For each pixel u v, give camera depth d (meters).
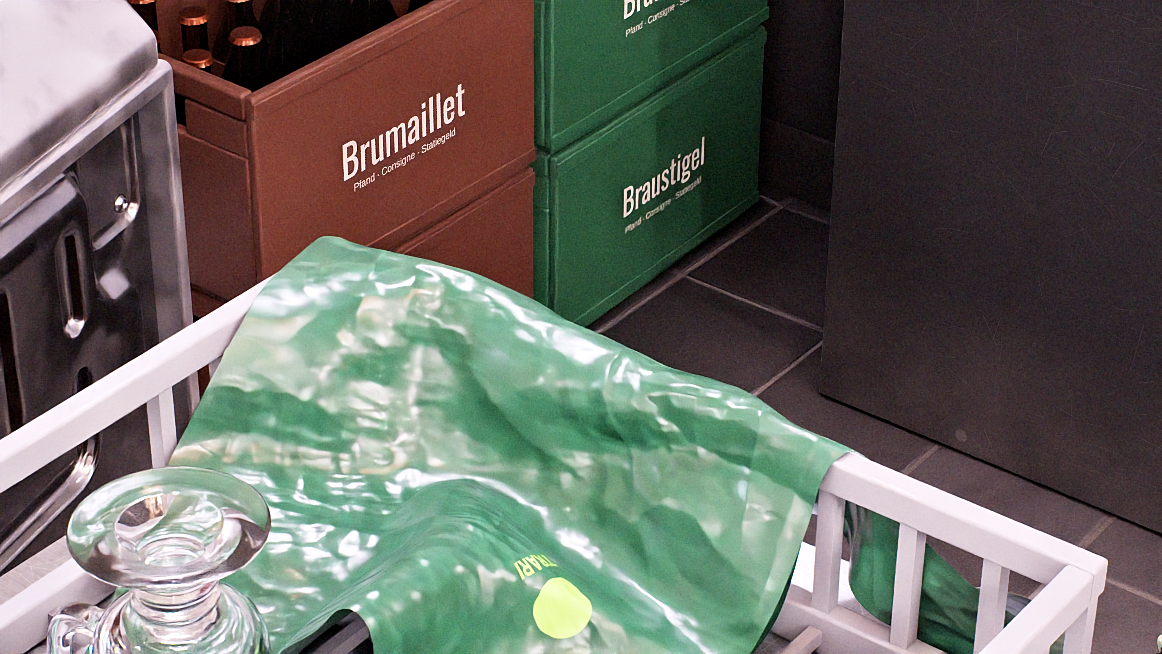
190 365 1.170
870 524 1.120
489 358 1.180
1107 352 2.658
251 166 2.489
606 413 1.148
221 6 2.803
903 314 2.801
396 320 1.190
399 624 1.059
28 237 1.563
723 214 3.201
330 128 2.550
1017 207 2.651
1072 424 2.724
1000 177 2.648
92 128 1.587
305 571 1.145
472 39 2.678
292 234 2.559
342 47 2.537
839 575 1.133
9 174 1.514
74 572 1.157
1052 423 2.739
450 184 2.732
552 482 1.179
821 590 1.132
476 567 1.090
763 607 1.108
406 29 2.587
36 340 1.595
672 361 2.985
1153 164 2.531
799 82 3.216
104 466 1.703
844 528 1.157
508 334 1.175
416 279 1.194
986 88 2.612
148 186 1.707
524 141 2.809
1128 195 2.563
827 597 1.132
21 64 1.544
